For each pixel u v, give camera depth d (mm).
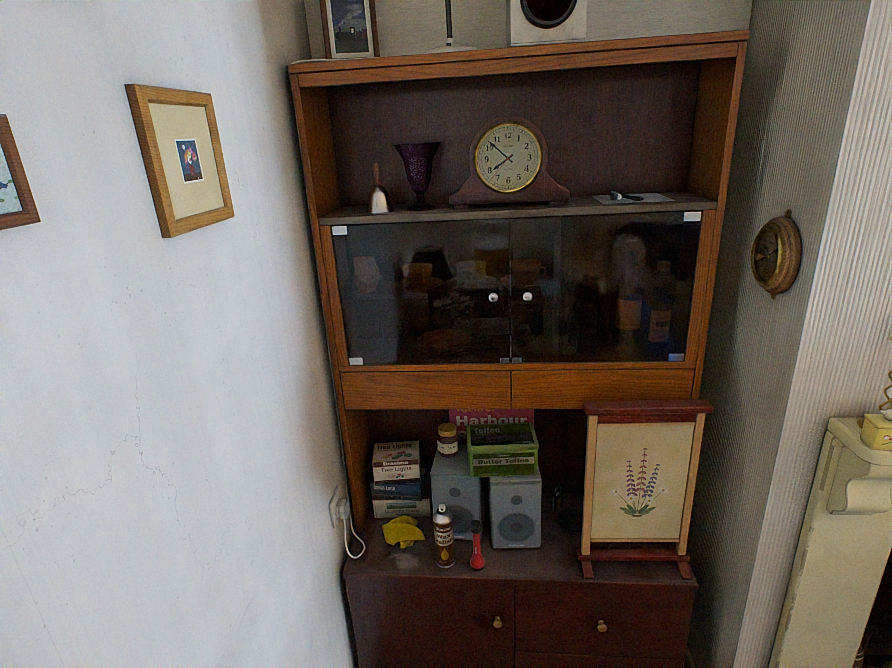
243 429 1005
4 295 525
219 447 919
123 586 682
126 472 691
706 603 1627
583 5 1141
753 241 1213
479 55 1152
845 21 937
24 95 551
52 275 581
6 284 527
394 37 1375
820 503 1190
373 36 1267
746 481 1346
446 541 1500
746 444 1343
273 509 1131
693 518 1726
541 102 1376
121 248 688
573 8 1136
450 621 1580
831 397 1132
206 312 885
